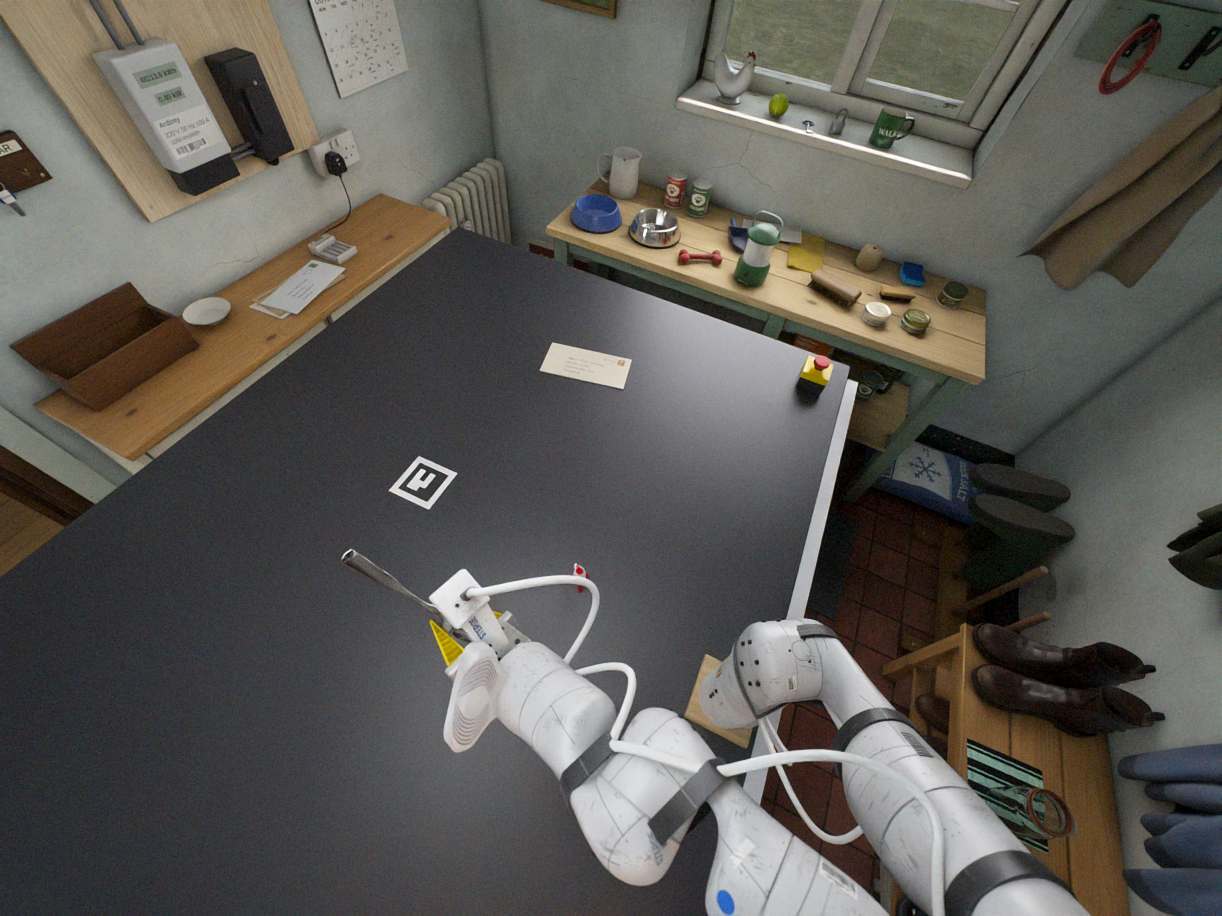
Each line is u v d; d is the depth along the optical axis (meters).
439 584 0.914
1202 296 1.490
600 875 0.693
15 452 1.079
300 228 1.489
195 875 0.659
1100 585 1.458
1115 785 1.181
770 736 0.614
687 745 0.339
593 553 0.975
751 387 1.280
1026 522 1.538
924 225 1.670
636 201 1.884
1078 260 1.441
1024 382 1.908
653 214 1.768
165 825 0.686
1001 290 1.713
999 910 0.297
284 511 0.973
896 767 0.394
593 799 0.335
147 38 1.008
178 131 1.068
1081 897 1.050
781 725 1.612
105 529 0.923
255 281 1.378
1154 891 0.946
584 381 1.244
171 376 1.160
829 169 1.670
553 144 2.028
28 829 0.672
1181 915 0.938
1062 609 1.552
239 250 1.353
